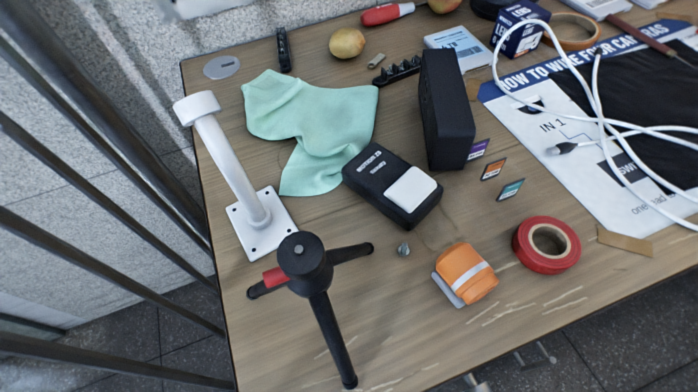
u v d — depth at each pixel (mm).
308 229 370
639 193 357
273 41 576
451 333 301
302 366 295
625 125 403
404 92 480
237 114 481
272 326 316
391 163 374
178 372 490
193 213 816
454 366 286
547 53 504
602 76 465
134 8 500
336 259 264
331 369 292
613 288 311
